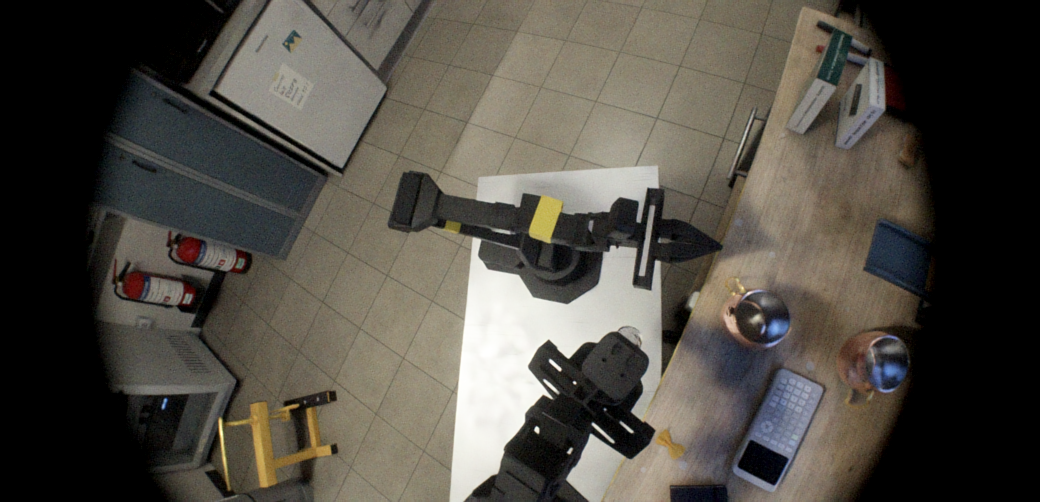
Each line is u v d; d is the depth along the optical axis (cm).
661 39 172.7
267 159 178.0
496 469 82.7
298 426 183.6
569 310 86.3
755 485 53.7
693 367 60.9
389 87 218.7
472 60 204.2
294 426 184.4
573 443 33.9
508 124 187.0
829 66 50.7
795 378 54.5
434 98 205.8
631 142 165.4
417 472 159.5
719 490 54.1
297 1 144.6
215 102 138.8
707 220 148.1
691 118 159.6
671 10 174.8
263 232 191.6
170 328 204.4
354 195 206.8
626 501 59.0
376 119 215.5
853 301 55.3
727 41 162.4
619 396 32.1
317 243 207.1
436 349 170.4
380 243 193.7
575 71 182.6
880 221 49.8
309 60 165.5
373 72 209.3
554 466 31.3
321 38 165.7
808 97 55.3
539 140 179.6
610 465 76.0
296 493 164.1
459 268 176.5
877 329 53.0
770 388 55.6
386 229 194.6
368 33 188.3
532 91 187.4
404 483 160.0
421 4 216.9
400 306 181.3
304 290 202.3
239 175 168.5
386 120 212.9
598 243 55.3
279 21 145.6
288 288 206.4
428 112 204.6
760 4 161.4
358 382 178.7
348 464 170.3
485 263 94.4
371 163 208.5
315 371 187.9
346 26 175.7
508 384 86.5
